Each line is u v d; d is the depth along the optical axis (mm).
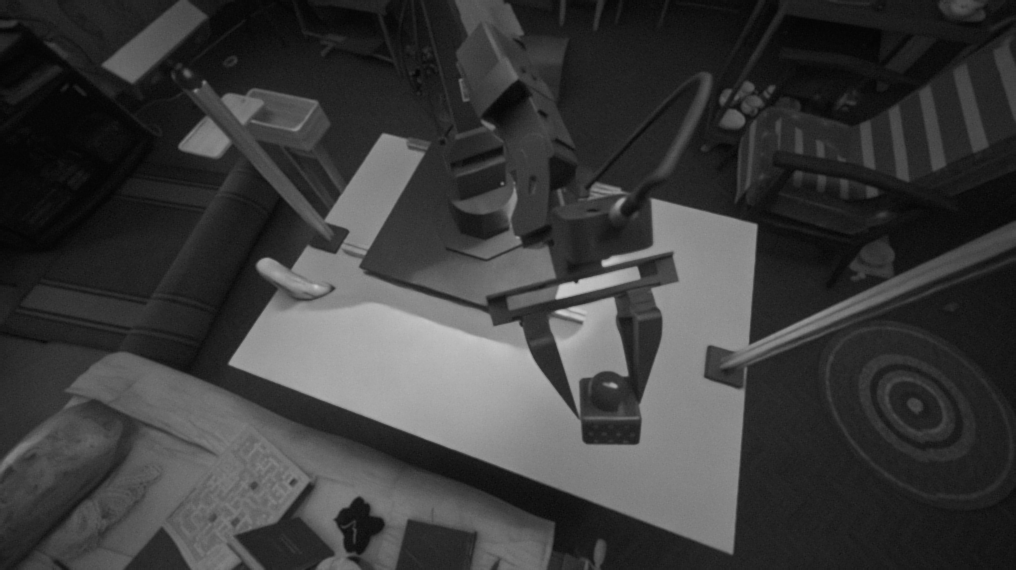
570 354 612
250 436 859
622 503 520
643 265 291
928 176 1110
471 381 597
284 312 655
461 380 598
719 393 581
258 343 631
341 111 2101
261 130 1171
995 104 1016
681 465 539
